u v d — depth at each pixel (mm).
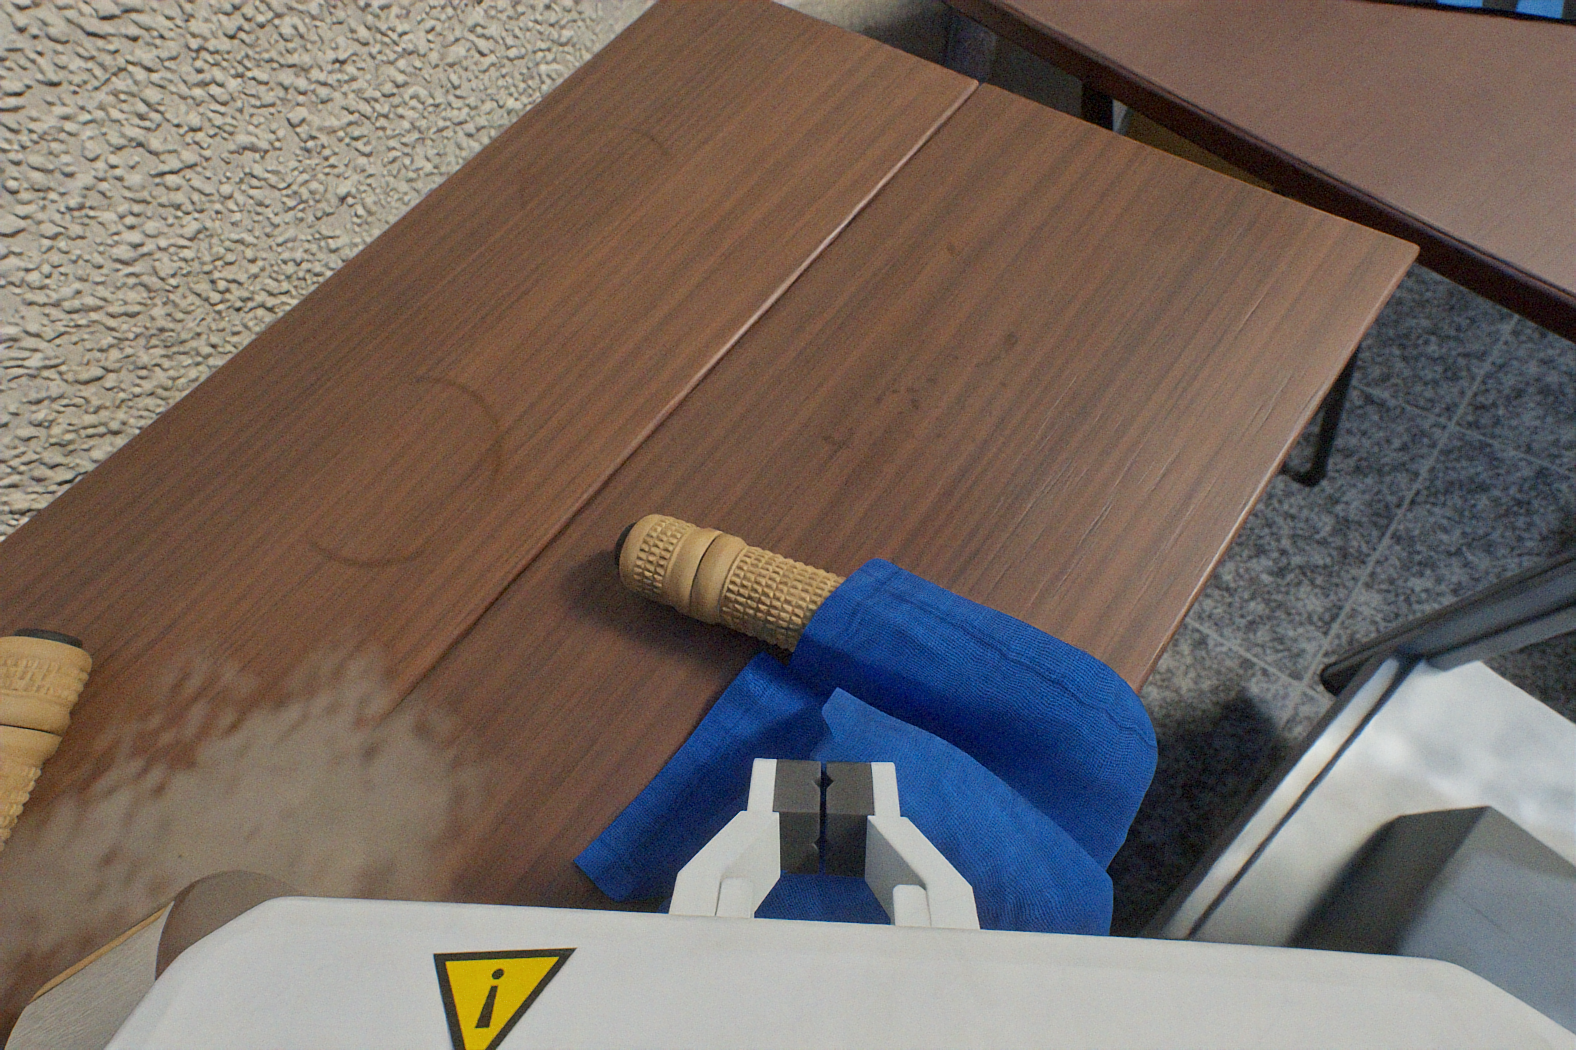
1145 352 279
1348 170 343
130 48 264
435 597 266
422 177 368
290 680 259
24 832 246
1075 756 203
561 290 319
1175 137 1279
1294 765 704
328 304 328
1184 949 116
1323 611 999
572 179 346
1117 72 387
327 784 242
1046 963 114
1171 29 391
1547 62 357
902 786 180
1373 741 695
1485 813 576
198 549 284
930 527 259
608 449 284
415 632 261
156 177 288
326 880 230
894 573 229
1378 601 998
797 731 229
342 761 244
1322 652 978
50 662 247
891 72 354
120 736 256
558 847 228
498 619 260
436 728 246
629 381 296
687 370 296
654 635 252
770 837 153
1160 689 978
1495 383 1108
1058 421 271
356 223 355
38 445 305
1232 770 931
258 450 300
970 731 212
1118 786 206
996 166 323
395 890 227
